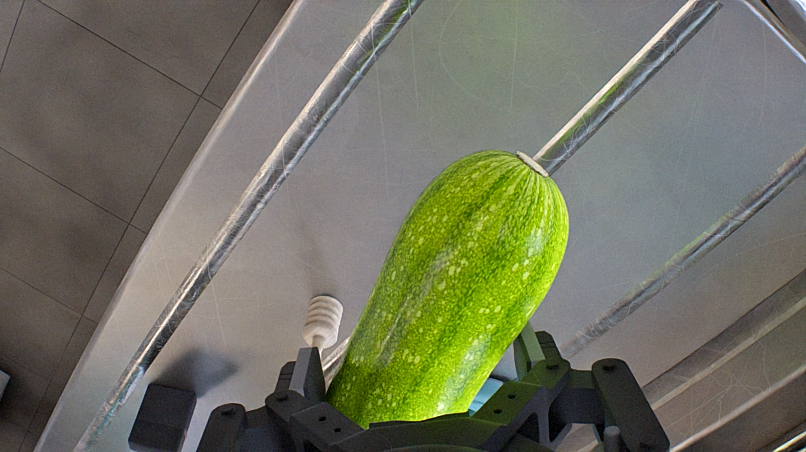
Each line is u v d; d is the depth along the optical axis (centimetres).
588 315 43.7
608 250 40.4
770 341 41.0
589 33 32.5
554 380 23.4
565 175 37.5
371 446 19.9
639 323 43.8
